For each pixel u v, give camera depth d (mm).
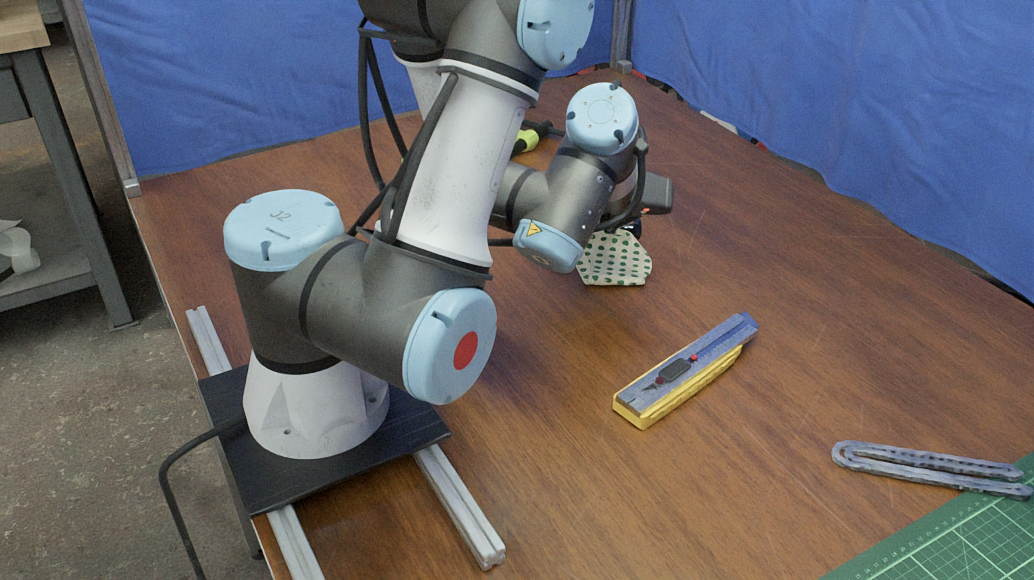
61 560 1616
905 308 923
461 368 608
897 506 712
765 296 942
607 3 1410
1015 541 680
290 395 698
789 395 818
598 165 742
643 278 958
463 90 583
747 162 1185
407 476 742
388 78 1280
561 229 730
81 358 2077
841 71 1074
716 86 1273
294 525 677
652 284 961
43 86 1782
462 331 592
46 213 2273
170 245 1033
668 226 1057
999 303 928
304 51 1181
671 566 667
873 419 791
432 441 740
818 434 777
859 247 1016
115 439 1863
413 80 699
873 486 729
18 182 2407
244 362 862
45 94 1792
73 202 1941
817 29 1080
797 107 1148
